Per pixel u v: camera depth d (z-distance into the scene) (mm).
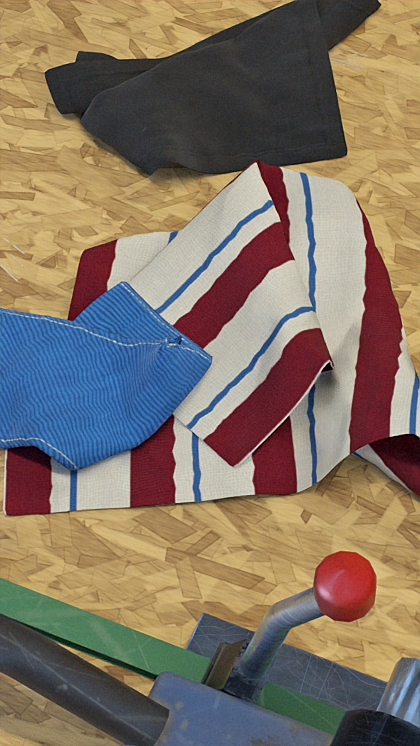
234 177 1002
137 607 870
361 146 1008
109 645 850
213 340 932
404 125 1014
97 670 781
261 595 869
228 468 897
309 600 720
